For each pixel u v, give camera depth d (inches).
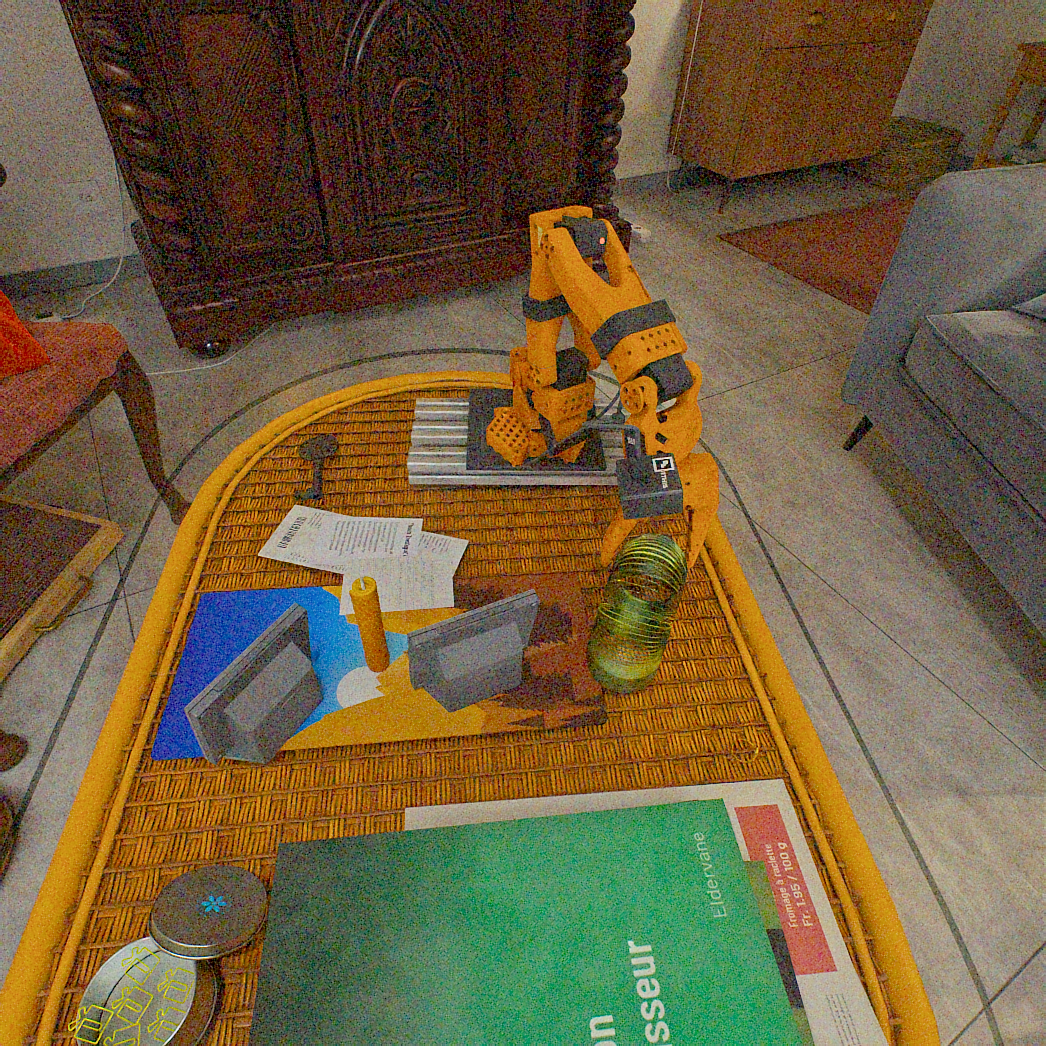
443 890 13.01
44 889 16.68
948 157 126.84
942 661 46.64
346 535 25.47
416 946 12.31
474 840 13.71
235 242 69.28
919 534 56.02
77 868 17.13
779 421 67.34
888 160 121.63
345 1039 11.28
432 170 72.68
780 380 73.11
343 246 72.98
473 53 67.54
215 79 60.00
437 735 19.62
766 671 22.40
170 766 19.34
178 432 61.95
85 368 39.36
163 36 56.39
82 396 38.90
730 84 98.72
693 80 104.26
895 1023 15.49
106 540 49.74
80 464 58.09
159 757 18.78
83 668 43.41
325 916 12.61
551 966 12.15
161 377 68.50
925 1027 15.32
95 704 41.58
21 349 36.55
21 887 34.02
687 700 21.70
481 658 19.22
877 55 103.67
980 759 41.36
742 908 12.96
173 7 55.39
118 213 79.87
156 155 58.13
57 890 16.64
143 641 22.06
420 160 70.74
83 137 73.85
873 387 57.42
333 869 13.21
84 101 72.04
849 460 63.09
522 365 27.05
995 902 35.41
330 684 20.71
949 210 48.29
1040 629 41.82
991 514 45.18
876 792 39.54
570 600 23.55
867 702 43.98
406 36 63.13
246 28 58.84
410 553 24.90
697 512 21.04
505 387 34.37
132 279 84.42
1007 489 43.29
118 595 47.86
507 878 13.21
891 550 54.48
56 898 16.53
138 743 19.57
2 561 46.25
